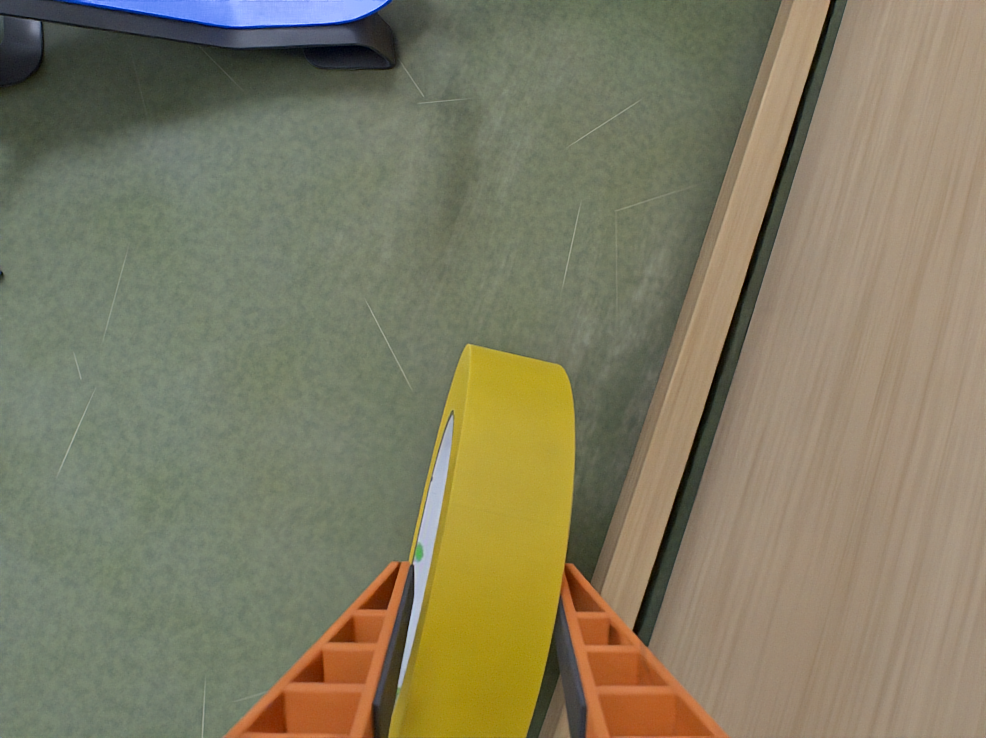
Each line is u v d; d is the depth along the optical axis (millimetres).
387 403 253
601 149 276
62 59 252
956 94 238
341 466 248
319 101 263
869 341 229
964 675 175
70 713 226
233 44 243
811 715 199
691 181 279
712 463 257
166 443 241
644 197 276
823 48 296
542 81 276
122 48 256
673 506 262
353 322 255
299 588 241
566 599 145
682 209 277
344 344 253
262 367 248
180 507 239
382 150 264
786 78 273
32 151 247
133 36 257
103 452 238
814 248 259
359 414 251
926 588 189
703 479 258
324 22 248
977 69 235
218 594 237
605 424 262
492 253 265
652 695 112
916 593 190
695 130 283
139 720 229
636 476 249
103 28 224
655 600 257
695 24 289
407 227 262
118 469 238
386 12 271
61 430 237
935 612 185
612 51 282
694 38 288
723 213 265
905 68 258
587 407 262
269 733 100
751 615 224
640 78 282
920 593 189
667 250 274
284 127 260
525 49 277
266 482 244
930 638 184
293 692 111
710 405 269
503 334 261
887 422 214
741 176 265
